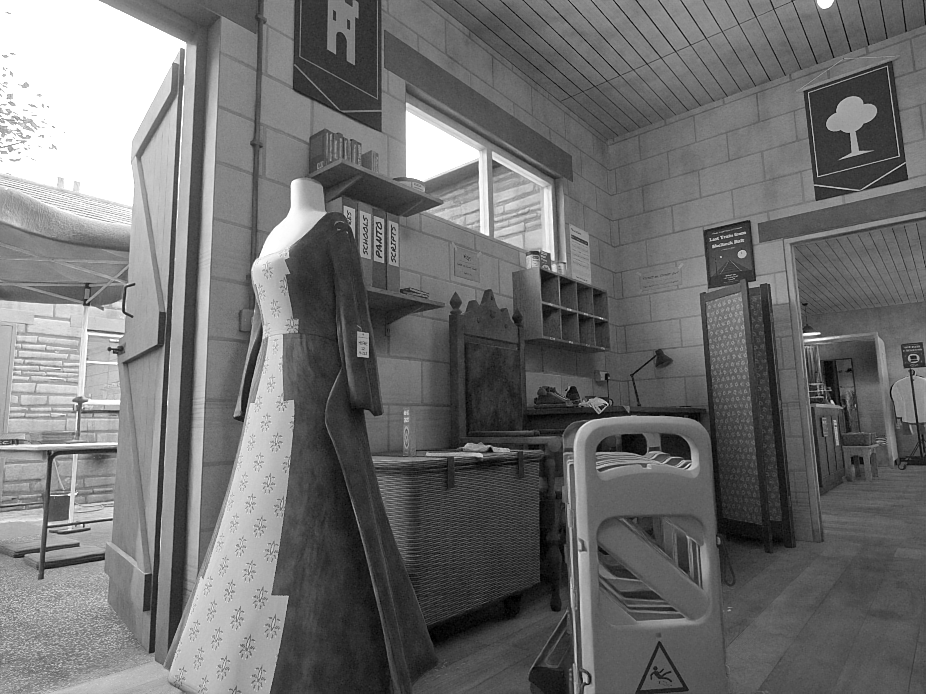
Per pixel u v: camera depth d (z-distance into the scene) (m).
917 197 3.544
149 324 2.313
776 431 3.682
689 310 4.381
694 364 4.319
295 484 1.529
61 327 6.701
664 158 4.623
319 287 1.668
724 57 3.876
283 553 1.469
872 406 9.993
